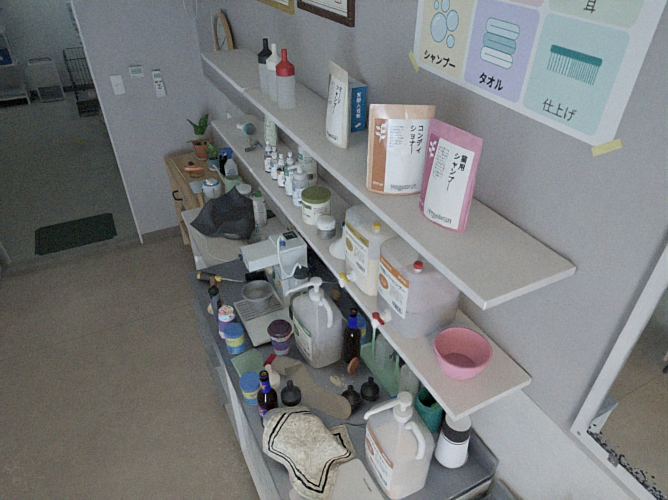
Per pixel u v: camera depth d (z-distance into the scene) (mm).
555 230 896
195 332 2917
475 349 1094
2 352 2774
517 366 1087
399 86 1221
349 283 1326
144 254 3572
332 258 1421
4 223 3915
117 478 2163
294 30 1706
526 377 1062
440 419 1396
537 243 925
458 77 1012
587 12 721
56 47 6407
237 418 2026
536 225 935
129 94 3079
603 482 960
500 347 1142
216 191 2757
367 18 1266
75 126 5673
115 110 3093
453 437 1239
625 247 776
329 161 1221
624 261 784
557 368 990
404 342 1146
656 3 632
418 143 1012
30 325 2956
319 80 1634
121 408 2469
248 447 2082
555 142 842
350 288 1309
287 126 1417
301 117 1479
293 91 1691
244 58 2065
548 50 800
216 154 3052
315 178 1773
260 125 2292
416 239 934
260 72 1888
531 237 942
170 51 3053
